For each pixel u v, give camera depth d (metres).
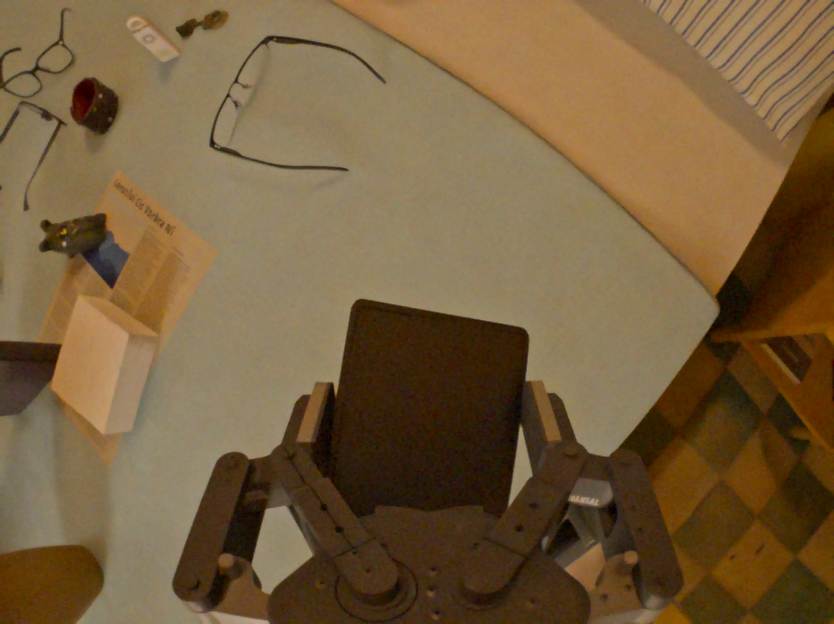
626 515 0.115
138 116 0.488
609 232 0.402
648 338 0.379
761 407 0.926
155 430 0.434
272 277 0.436
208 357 0.435
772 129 0.359
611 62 0.427
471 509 0.125
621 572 0.103
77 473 0.443
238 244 0.444
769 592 0.851
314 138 0.448
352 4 0.471
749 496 0.899
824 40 0.287
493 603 0.095
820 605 0.828
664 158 0.408
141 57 0.504
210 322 0.439
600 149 0.417
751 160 0.397
